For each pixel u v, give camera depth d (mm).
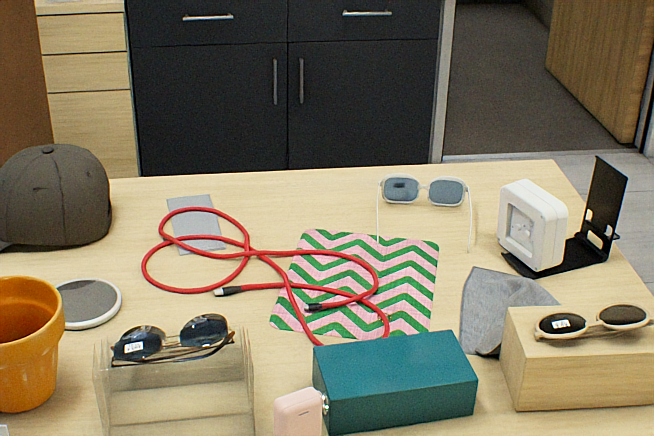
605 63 3795
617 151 3666
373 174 1577
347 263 1329
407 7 2719
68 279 1280
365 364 1042
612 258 1355
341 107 2870
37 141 2051
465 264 1334
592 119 3945
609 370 1032
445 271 1317
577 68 4083
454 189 1467
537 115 3966
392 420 1026
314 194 1511
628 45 3575
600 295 1269
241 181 1546
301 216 1447
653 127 3558
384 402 1007
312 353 1149
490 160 3570
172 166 2902
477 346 1153
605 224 1336
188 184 1533
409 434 1024
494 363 1137
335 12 2698
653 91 3508
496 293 1265
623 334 1050
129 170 2890
